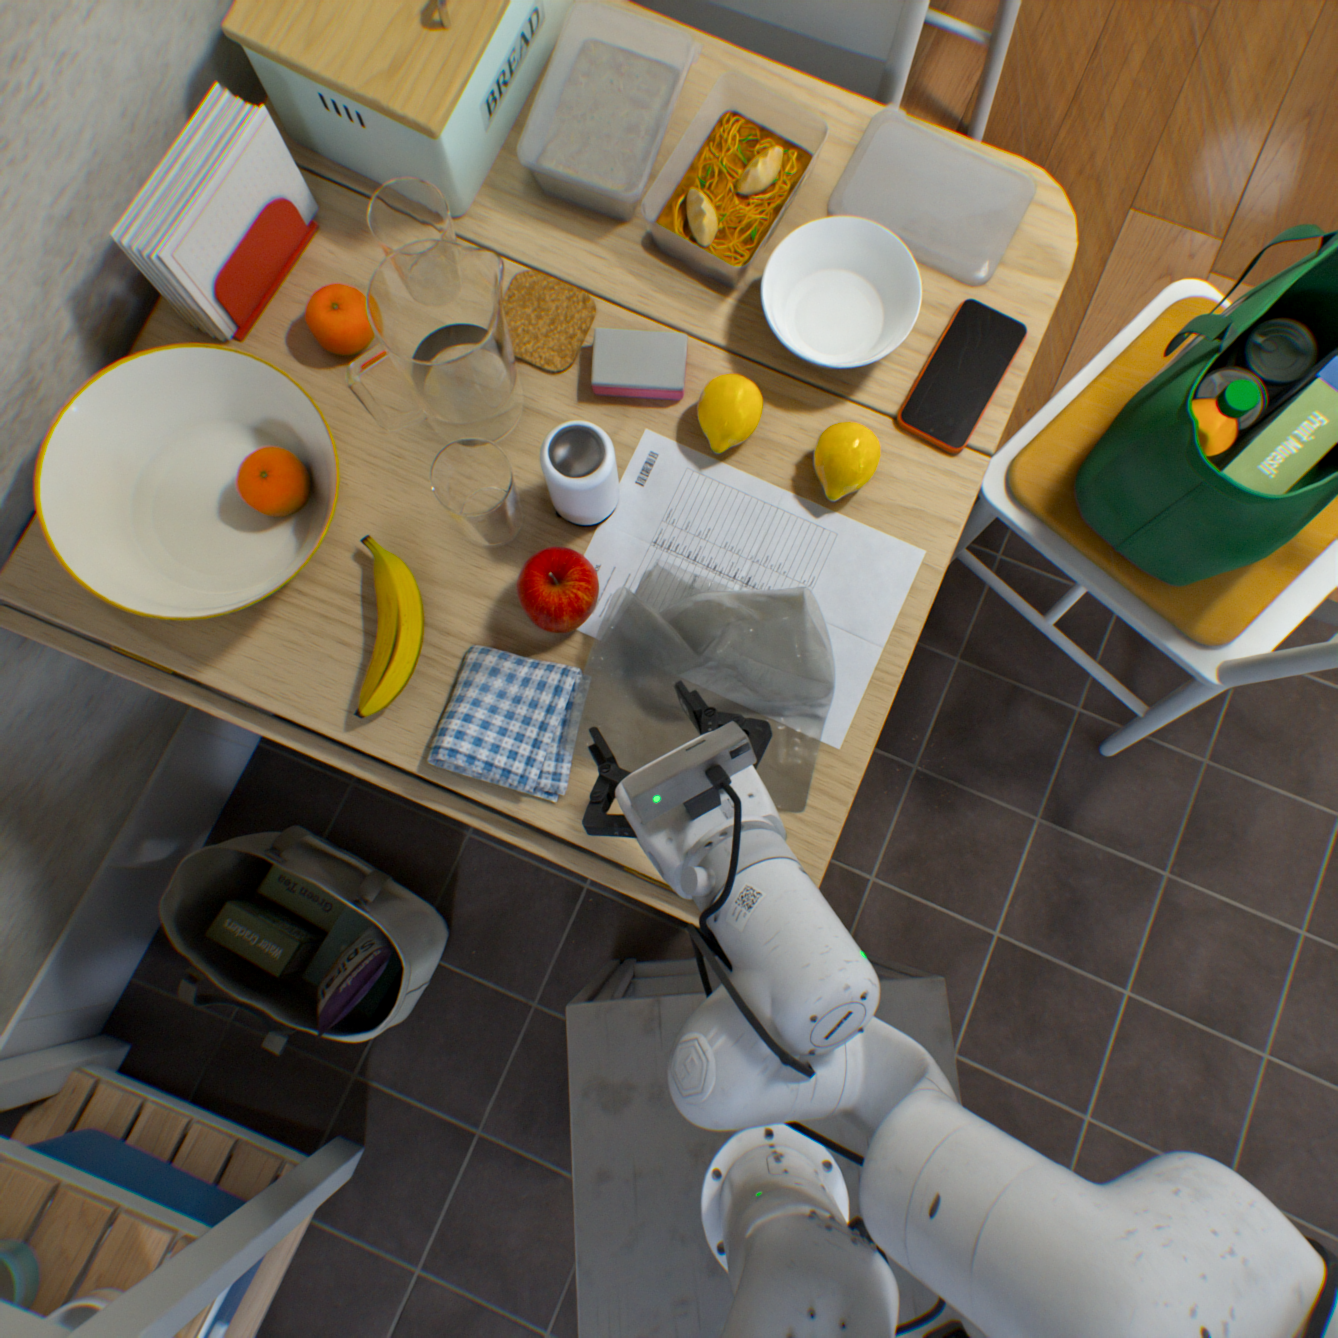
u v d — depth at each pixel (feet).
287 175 3.520
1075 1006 5.671
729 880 2.364
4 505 3.522
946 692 5.971
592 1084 3.309
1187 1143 5.560
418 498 3.572
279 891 5.495
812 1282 2.280
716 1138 3.284
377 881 4.905
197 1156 5.055
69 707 4.255
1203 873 5.801
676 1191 3.257
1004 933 5.734
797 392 3.650
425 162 3.498
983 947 5.720
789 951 2.268
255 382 3.429
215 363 3.404
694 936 2.455
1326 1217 5.511
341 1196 5.486
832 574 3.531
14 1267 3.872
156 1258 4.008
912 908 5.753
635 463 3.598
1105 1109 5.583
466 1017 5.638
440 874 5.769
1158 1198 1.792
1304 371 4.276
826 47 4.706
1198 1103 5.595
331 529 3.550
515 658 3.425
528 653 3.479
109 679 4.419
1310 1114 5.593
